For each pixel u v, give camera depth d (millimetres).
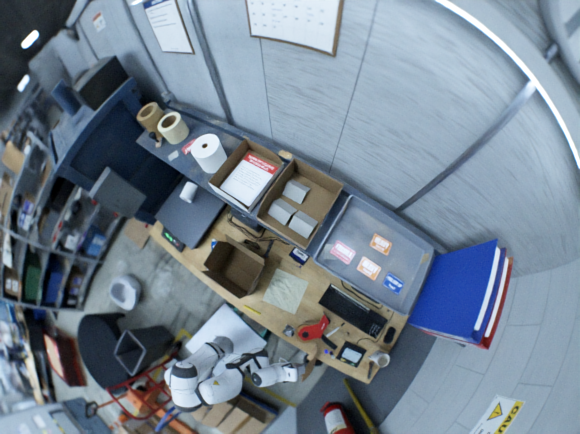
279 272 1196
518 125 184
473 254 438
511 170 268
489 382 318
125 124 863
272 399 1674
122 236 2179
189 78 671
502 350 357
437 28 166
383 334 1077
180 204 1237
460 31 138
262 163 744
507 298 470
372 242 657
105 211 2125
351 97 424
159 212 1225
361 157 595
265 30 346
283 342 1857
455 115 292
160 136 799
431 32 182
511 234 382
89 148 719
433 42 197
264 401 1666
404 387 733
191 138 800
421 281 574
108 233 2037
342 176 748
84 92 486
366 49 292
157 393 1519
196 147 658
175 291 1998
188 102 866
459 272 465
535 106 112
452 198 478
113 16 307
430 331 485
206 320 1917
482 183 363
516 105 150
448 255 563
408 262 638
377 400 829
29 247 2084
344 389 1212
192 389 535
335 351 1060
